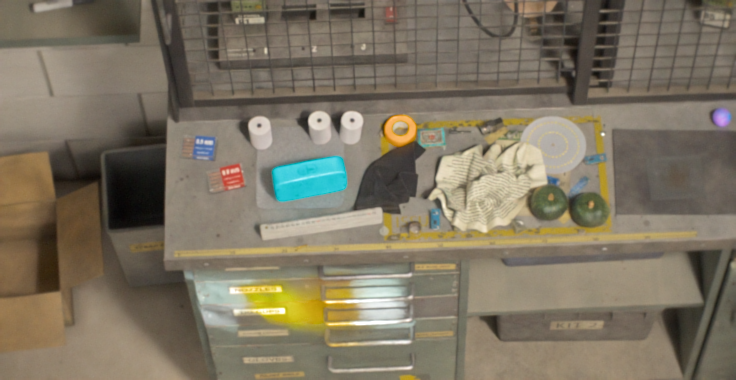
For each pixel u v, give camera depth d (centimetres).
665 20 404.5
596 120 393.5
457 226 381.0
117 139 477.7
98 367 471.0
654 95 391.6
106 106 464.0
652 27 403.7
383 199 383.3
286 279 397.5
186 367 470.5
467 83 393.7
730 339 431.0
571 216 383.5
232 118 395.2
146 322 476.3
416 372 441.2
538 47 382.5
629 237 381.1
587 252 383.8
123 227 482.2
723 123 390.0
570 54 401.1
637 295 421.8
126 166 468.2
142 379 469.3
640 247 382.6
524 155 387.8
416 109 395.1
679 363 456.6
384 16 398.0
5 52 441.8
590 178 387.5
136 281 477.9
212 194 387.8
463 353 437.9
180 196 387.8
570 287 423.1
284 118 394.9
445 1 407.8
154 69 450.2
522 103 395.2
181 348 472.9
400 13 398.8
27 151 481.5
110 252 485.5
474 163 385.2
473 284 424.0
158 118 469.6
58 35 404.5
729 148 389.4
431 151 391.2
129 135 476.4
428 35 404.0
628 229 382.0
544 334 455.4
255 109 396.0
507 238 381.7
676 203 383.9
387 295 405.2
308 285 399.9
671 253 426.3
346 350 429.2
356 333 421.4
